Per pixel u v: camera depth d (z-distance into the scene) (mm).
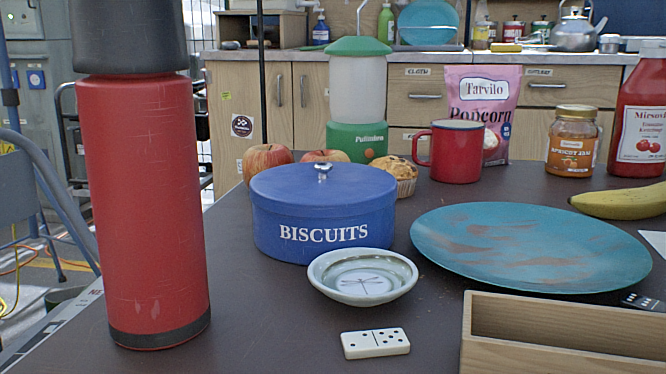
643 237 587
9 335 1676
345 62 737
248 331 409
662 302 435
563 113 799
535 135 1886
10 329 1709
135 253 359
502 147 862
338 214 499
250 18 2568
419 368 365
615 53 1794
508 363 318
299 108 2022
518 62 1813
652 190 638
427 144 1968
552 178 811
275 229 521
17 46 2447
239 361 372
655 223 628
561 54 1780
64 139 2304
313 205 495
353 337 387
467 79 844
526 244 559
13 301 1881
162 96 339
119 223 354
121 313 376
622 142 801
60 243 2379
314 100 2001
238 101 2060
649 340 352
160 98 338
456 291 469
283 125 2053
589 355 305
